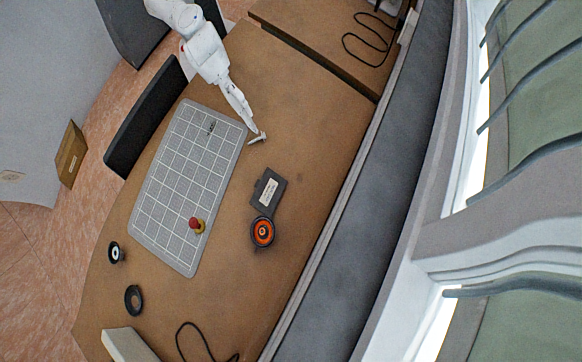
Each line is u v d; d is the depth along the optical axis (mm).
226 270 654
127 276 626
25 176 1065
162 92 736
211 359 582
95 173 1475
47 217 1310
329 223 622
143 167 727
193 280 641
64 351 1035
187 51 540
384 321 233
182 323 604
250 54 867
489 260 139
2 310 1096
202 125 773
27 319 1081
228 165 738
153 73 1733
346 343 250
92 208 1399
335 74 938
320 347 249
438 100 350
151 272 637
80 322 536
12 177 1015
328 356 246
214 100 806
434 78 363
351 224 289
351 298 265
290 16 934
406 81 356
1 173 979
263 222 680
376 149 319
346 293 266
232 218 696
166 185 711
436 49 385
